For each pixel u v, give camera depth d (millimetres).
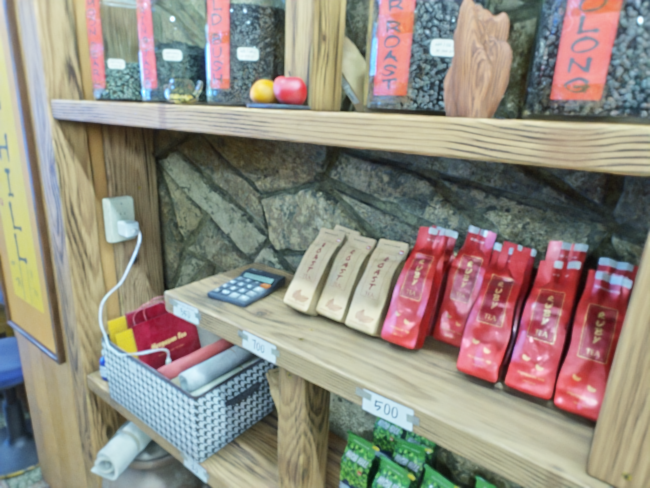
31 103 1149
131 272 1354
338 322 840
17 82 1121
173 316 1266
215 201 1241
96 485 1430
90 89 1161
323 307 831
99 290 1282
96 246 1248
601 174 675
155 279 1429
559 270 666
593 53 455
